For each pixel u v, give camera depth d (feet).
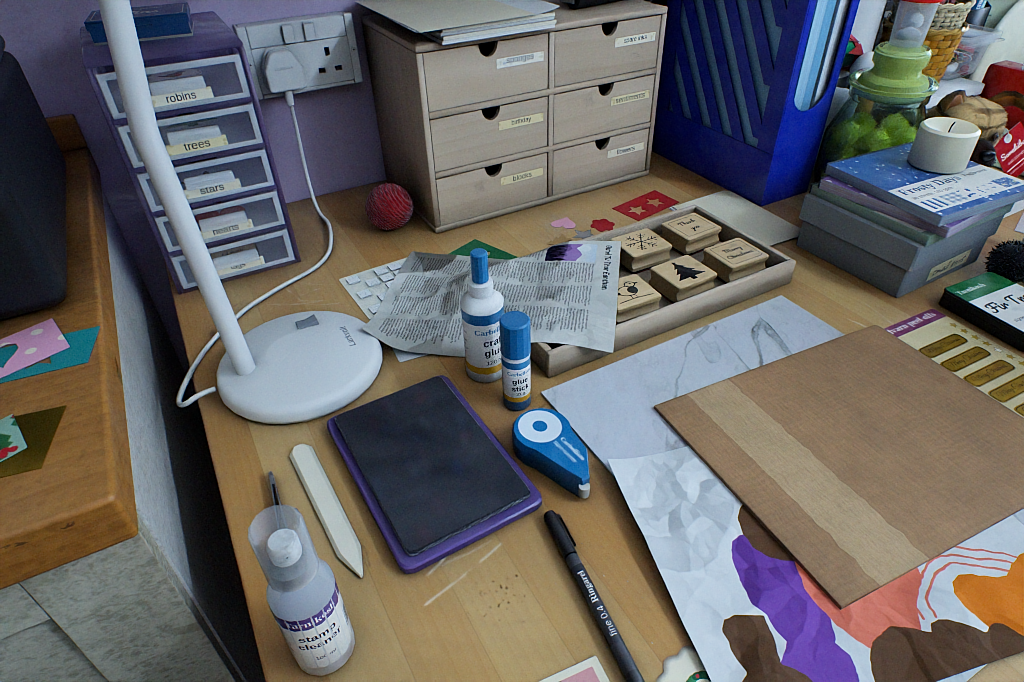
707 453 1.754
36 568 1.175
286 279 2.551
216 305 1.812
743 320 2.251
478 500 1.612
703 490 1.670
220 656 1.723
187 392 3.110
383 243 2.762
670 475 1.712
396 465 1.708
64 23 2.355
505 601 1.453
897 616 1.392
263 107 2.838
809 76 2.697
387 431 1.808
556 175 2.977
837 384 1.962
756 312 2.287
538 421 1.788
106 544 1.222
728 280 2.381
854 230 2.393
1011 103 2.827
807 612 1.403
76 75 2.454
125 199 2.764
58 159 2.193
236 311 2.383
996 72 3.571
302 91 2.771
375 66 2.813
